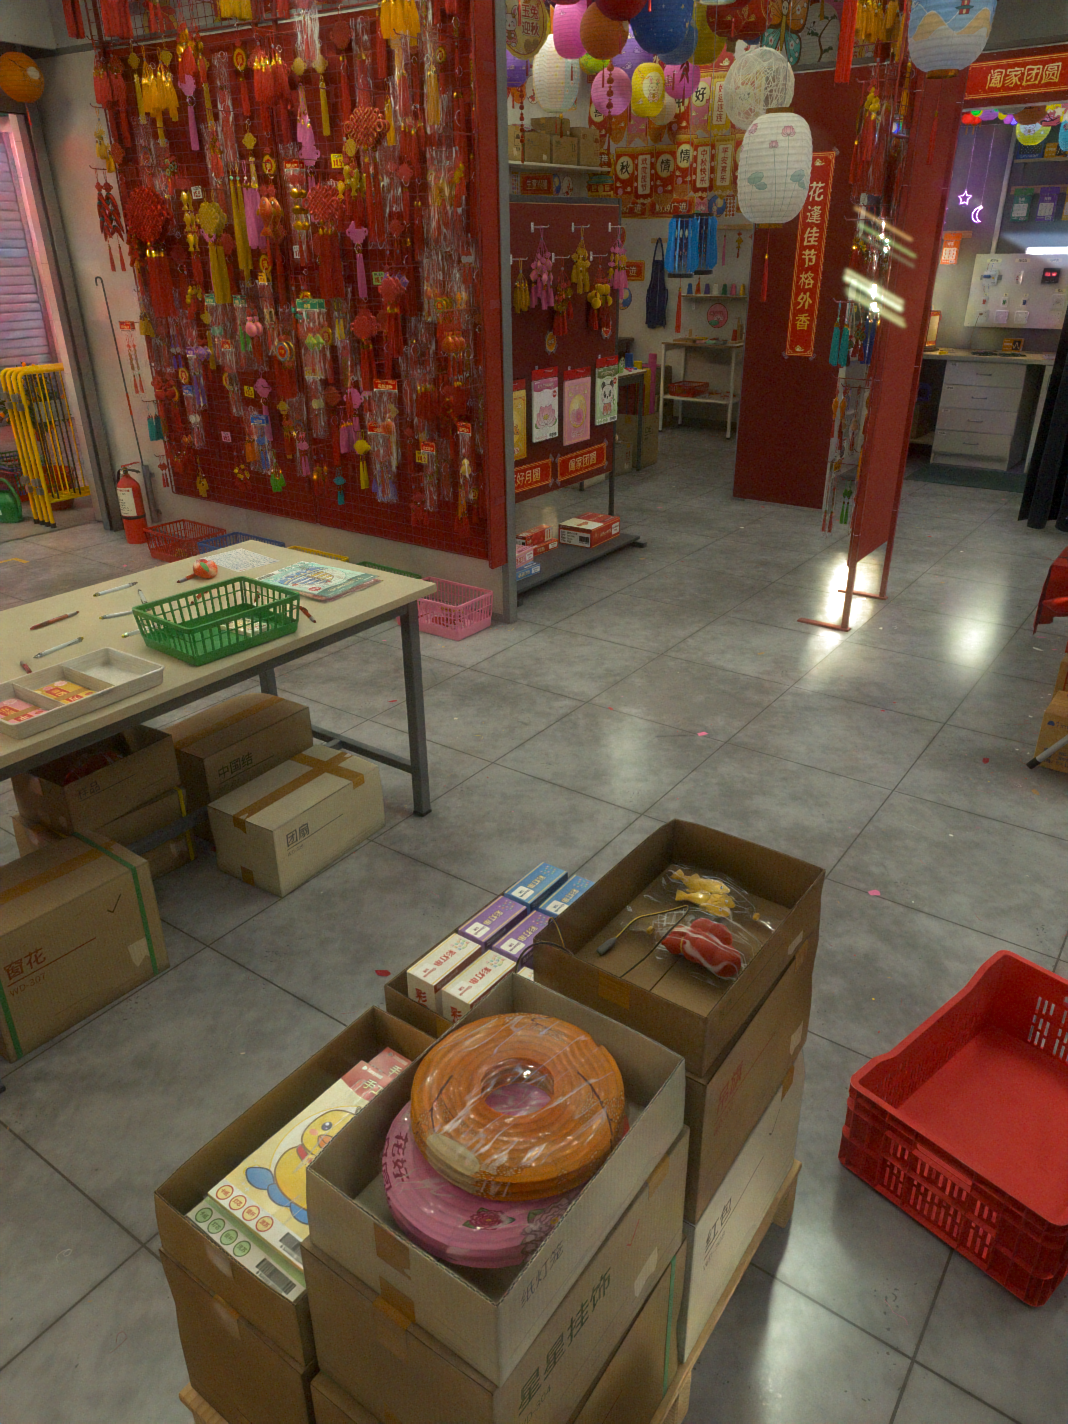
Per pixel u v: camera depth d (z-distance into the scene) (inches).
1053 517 237.65
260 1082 85.18
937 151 158.28
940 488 278.06
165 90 178.56
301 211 168.37
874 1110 72.82
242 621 99.57
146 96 177.37
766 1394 62.39
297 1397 48.85
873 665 165.64
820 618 185.96
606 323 204.81
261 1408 52.49
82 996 91.39
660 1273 51.55
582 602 195.12
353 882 111.18
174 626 89.40
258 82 161.73
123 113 192.45
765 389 252.92
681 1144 49.16
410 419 180.38
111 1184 76.35
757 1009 54.83
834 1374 63.45
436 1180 42.82
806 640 176.01
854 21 125.84
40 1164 78.09
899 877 111.36
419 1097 44.87
